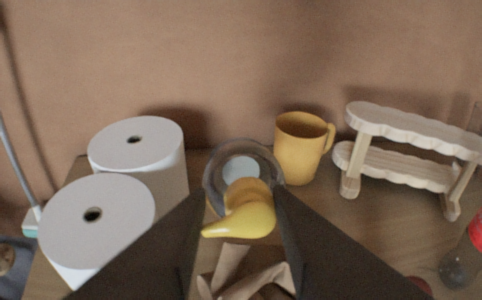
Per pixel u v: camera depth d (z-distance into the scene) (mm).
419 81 468
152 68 409
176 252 94
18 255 661
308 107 483
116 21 355
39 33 336
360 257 85
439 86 478
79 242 220
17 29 320
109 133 356
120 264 84
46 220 234
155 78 419
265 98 463
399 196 416
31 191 438
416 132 322
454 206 369
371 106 371
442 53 431
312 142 378
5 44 329
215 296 250
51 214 241
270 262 315
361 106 369
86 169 449
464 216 374
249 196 159
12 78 368
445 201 382
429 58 438
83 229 231
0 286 782
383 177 422
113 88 418
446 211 372
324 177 450
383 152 451
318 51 421
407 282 68
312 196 415
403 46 422
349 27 399
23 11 306
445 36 408
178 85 432
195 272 312
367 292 67
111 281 75
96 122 450
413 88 477
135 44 382
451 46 421
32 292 261
